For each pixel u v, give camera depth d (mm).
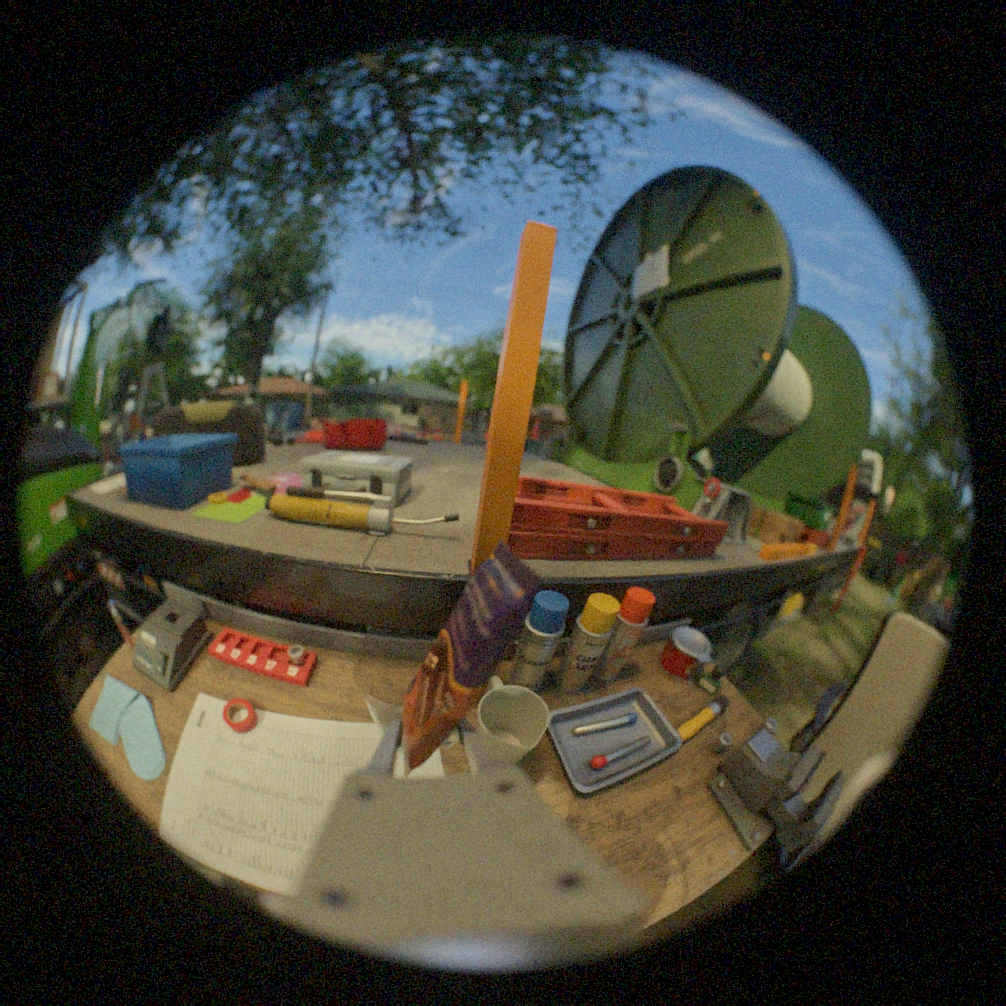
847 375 901
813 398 1344
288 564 372
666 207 871
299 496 526
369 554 469
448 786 66
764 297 548
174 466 378
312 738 246
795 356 1444
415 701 163
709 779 200
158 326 1277
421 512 718
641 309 1340
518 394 380
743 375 753
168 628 232
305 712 282
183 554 324
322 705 307
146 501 368
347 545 482
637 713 365
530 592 131
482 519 432
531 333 354
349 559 438
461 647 146
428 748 134
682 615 784
